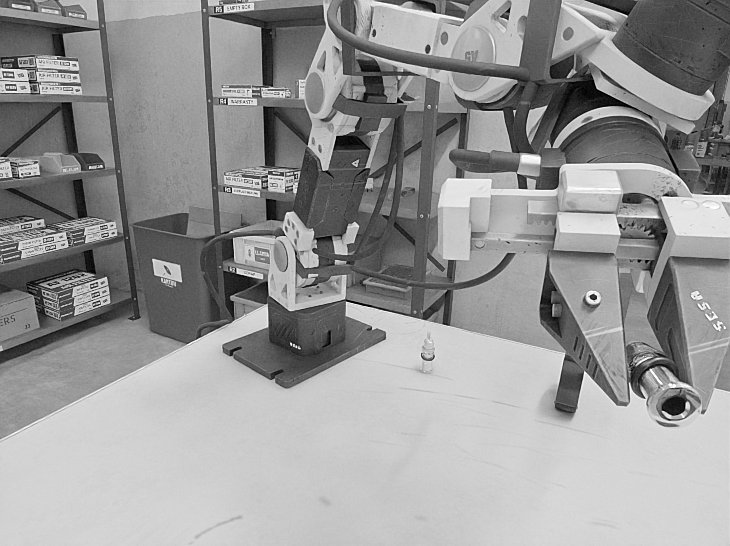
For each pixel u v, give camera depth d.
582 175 0.205
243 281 2.610
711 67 0.222
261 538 0.356
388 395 0.541
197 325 2.461
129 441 0.453
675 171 0.219
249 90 1.926
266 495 0.396
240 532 0.360
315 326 0.592
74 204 2.790
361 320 0.728
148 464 0.425
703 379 0.162
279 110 2.351
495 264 2.051
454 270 2.116
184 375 0.566
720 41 0.213
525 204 0.225
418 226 1.721
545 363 0.619
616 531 0.369
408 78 0.456
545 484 0.416
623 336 0.175
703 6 0.207
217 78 2.476
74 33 2.604
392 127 2.102
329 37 0.422
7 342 2.208
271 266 0.606
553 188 0.249
